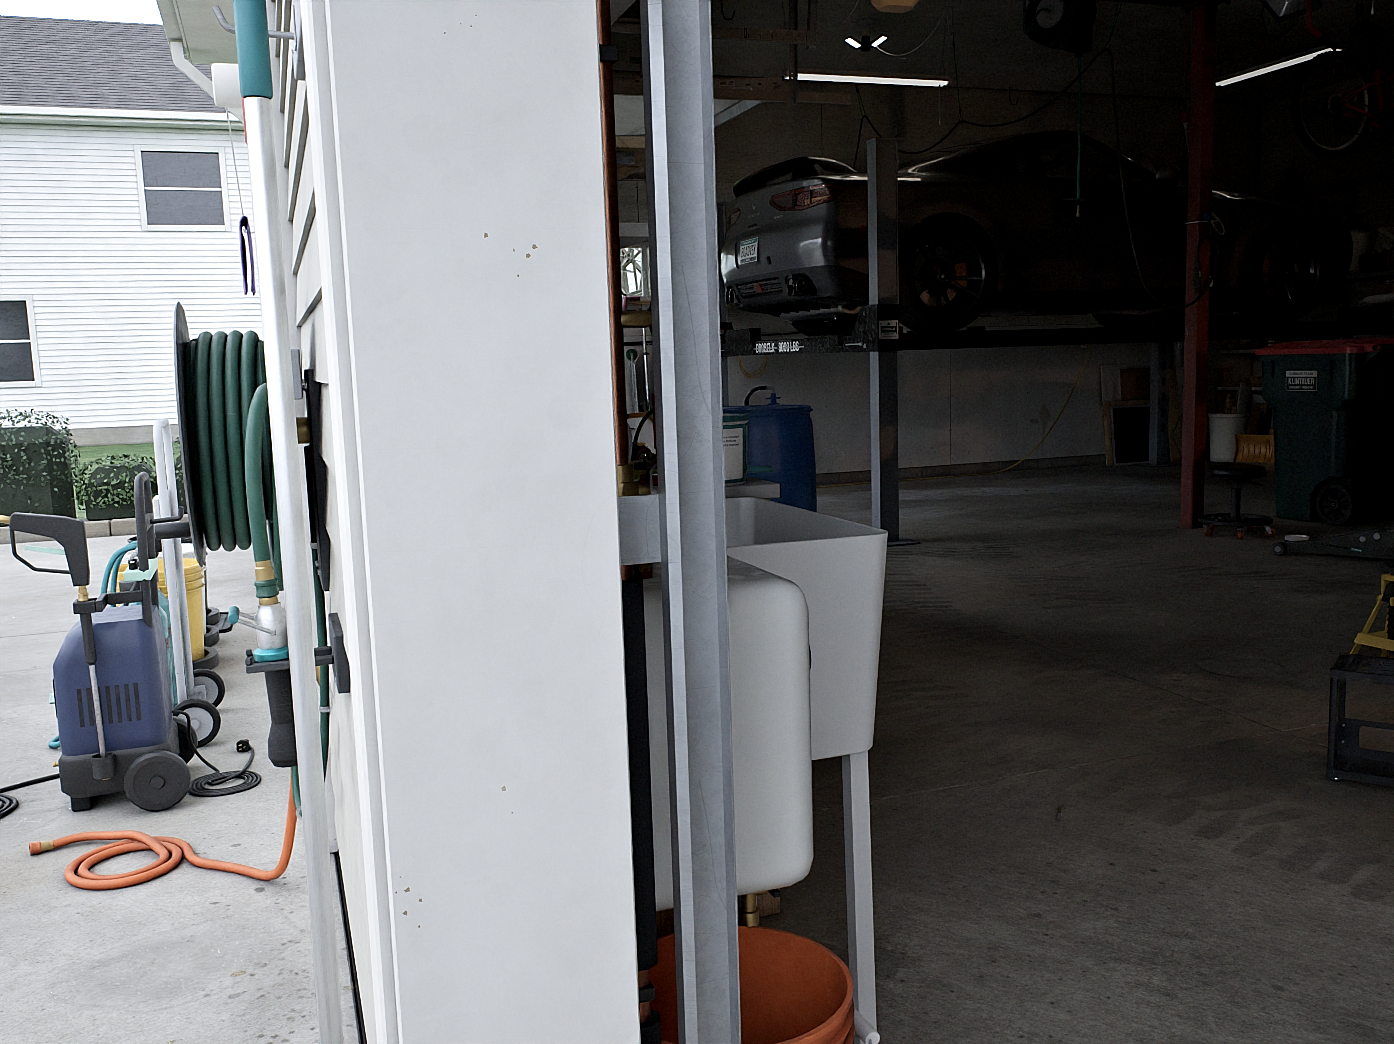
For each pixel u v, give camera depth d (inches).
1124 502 339.45
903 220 292.79
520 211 36.01
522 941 38.75
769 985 63.27
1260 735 136.09
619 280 43.72
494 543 36.92
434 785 37.18
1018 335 305.46
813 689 70.35
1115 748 133.28
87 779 122.20
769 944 63.05
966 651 178.11
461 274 35.64
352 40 33.89
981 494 368.97
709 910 43.89
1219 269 328.63
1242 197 328.95
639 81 246.64
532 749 38.10
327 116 34.60
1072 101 425.26
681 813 42.12
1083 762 129.14
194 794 127.73
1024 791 121.27
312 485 80.19
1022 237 305.57
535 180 36.05
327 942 46.80
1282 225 332.47
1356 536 238.54
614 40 335.37
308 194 62.75
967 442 427.26
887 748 135.75
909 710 149.82
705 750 43.09
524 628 37.55
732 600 50.31
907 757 132.53
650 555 41.60
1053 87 415.18
